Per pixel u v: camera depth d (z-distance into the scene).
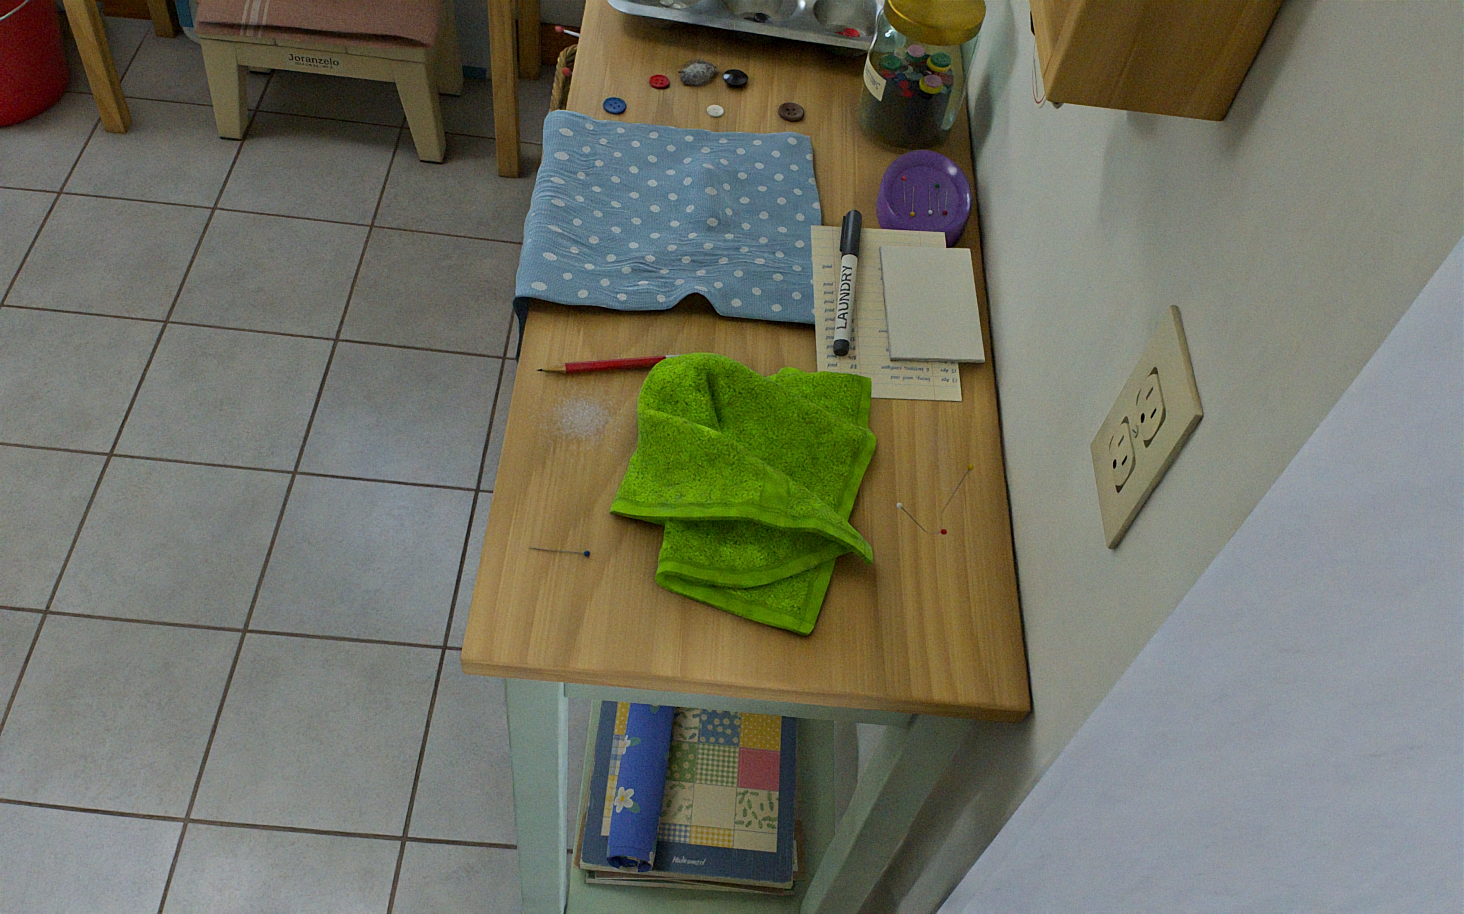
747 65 1.108
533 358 0.882
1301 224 0.499
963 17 0.976
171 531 1.679
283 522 1.706
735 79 1.084
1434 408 0.460
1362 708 0.653
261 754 1.512
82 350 1.841
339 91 2.244
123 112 2.101
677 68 1.095
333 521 1.715
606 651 0.752
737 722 1.322
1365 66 0.460
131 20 2.300
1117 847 0.826
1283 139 0.521
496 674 0.753
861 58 1.132
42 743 1.489
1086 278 0.751
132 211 2.017
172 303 1.914
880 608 0.791
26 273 1.917
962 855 0.896
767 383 0.835
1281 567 0.549
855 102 1.094
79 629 1.582
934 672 0.768
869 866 1.051
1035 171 0.884
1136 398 0.640
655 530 0.807
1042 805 0.775
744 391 0.833
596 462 0.835
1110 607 0.660
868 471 0.855
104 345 1.851
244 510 1.711
